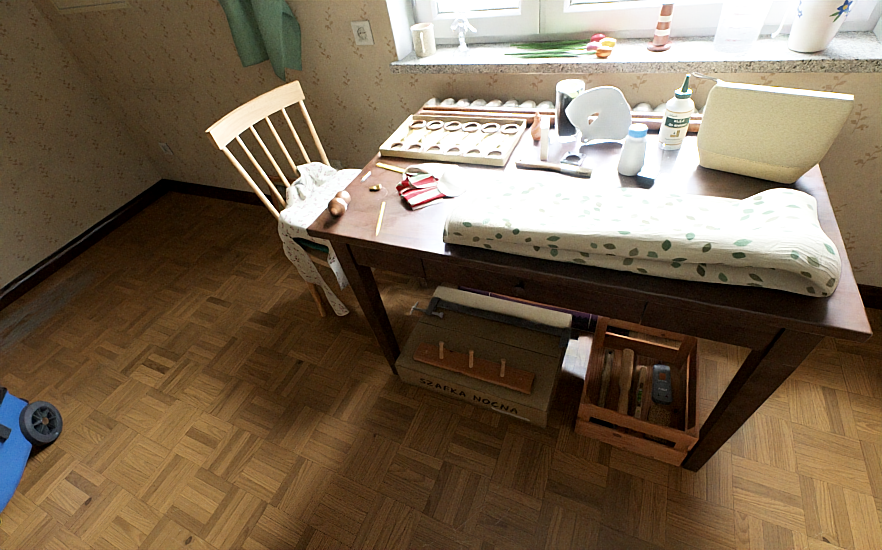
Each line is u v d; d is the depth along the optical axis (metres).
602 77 1.287
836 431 1.190
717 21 1.196
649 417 1.260
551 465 1.242
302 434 1.439
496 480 1.236
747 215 0.770
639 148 0.922
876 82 1.041
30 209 2.263
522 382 1.288
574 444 1.275
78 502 1.388
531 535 1.124
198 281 2.136
